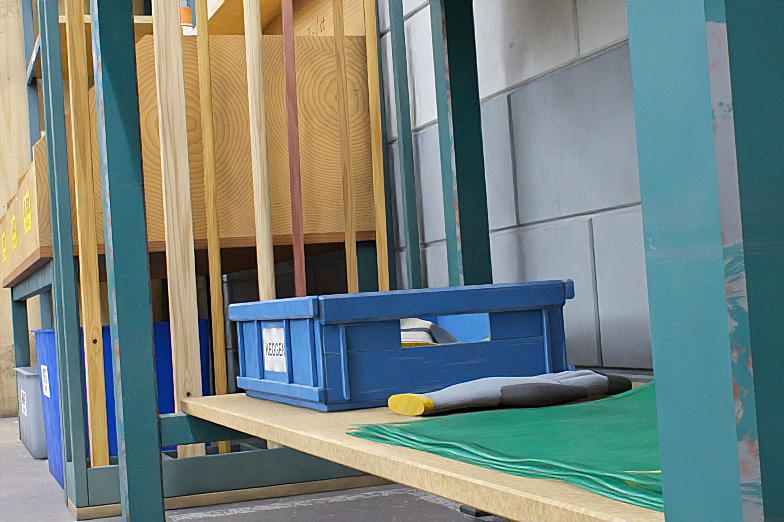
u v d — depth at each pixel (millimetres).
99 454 2108
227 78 2300
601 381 1257
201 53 2166
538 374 1405
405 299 1347
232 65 2304
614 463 727
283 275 3181
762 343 357
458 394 1223
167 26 2136
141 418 1662
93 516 2030
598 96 1628
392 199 2388
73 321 2035
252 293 3511
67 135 2205
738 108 358
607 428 948
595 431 933
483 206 1833
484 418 1061
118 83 1674
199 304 4248
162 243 2248
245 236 2297
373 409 1326
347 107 2239
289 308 1390
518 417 1065
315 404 1362
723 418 363
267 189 2198
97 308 2106
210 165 2172
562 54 1715
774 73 362
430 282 2226
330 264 2809
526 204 1845
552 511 667
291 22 2219
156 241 2245
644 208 397
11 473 2757
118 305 1660
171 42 2138
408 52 2265
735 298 357
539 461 741
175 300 2135
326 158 2353
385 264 2272
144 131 2248
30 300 4571
